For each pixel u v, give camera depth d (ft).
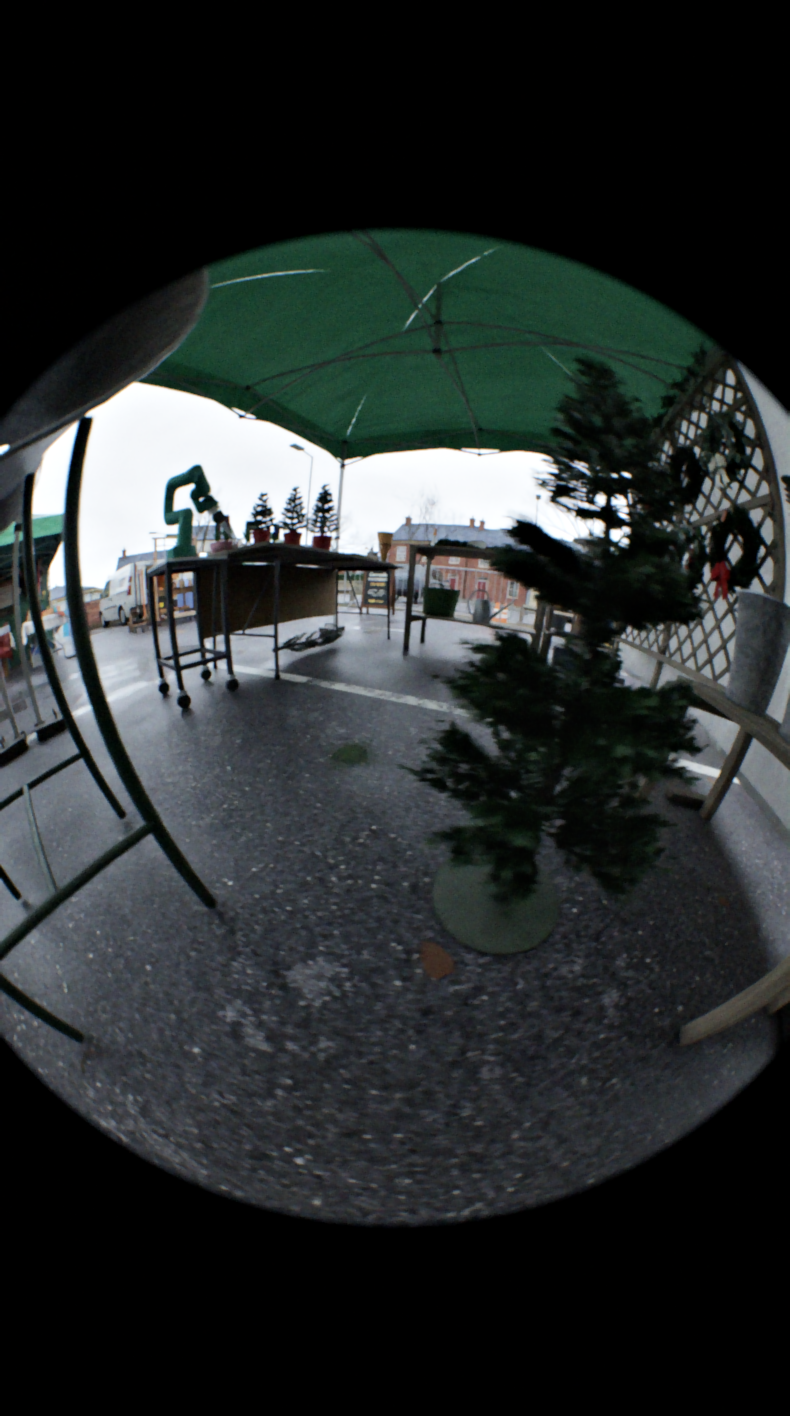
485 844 0.941
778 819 1.136
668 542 0.465
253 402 3.860
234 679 4.463
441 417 5.739
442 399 4.932
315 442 6.415
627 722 0.654
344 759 2.943
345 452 7.582
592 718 0.804
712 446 1.031
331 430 6.570
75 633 0.605
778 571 0.937
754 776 1.680
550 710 1.051
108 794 1.578
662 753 0.589
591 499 0.658
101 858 0.740
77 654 0.636
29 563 0.584
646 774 0.602
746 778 1.821
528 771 1.509
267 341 2.017
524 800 1.105
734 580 1.620
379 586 16.287
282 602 7.542
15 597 1.547
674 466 2.163
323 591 9.112
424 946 1.312
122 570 18.105
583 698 0.996
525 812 0.972
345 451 7.557
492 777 1.289
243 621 6.476
